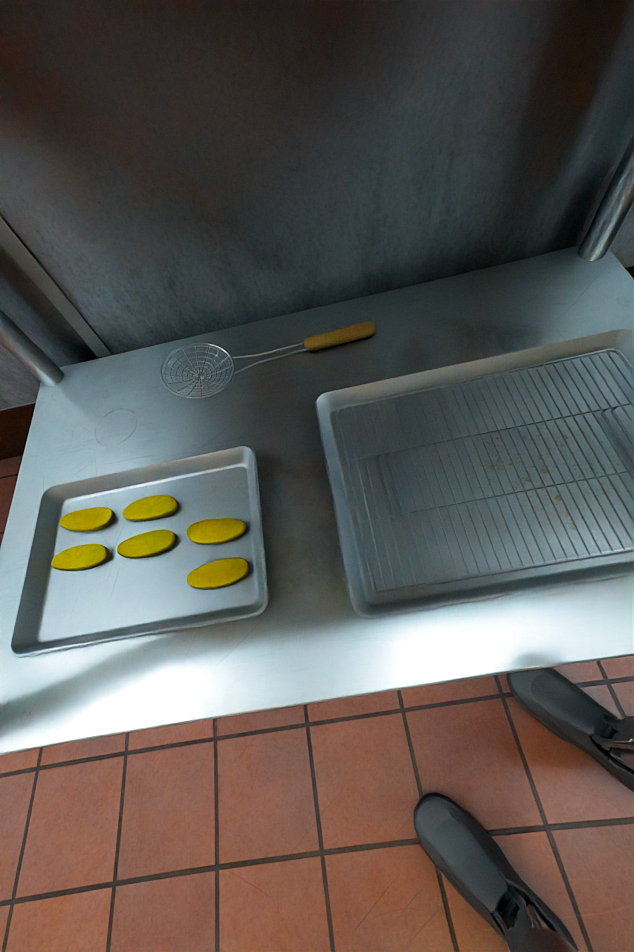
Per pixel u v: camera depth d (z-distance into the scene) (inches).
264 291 27.91
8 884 24.29
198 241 24.43
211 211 23.10
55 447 26.69
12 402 33.72
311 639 18.64
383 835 22.39
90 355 30.62
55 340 29.09
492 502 20.17
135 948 22.10
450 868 20.54
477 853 20.34
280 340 27.85
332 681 17.70
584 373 22.71
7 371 30.92
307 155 21.41
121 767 25.96
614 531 17.97
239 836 23.39
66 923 23.05
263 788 24.21
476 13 18.04
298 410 24.82
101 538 22.88
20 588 22.30
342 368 25.80
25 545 23.54
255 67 18.39
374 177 22.72
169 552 21.79
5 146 19.69
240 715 26.18
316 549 20.58
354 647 18.18
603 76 20.57
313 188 22.78
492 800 22.33
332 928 21.15
